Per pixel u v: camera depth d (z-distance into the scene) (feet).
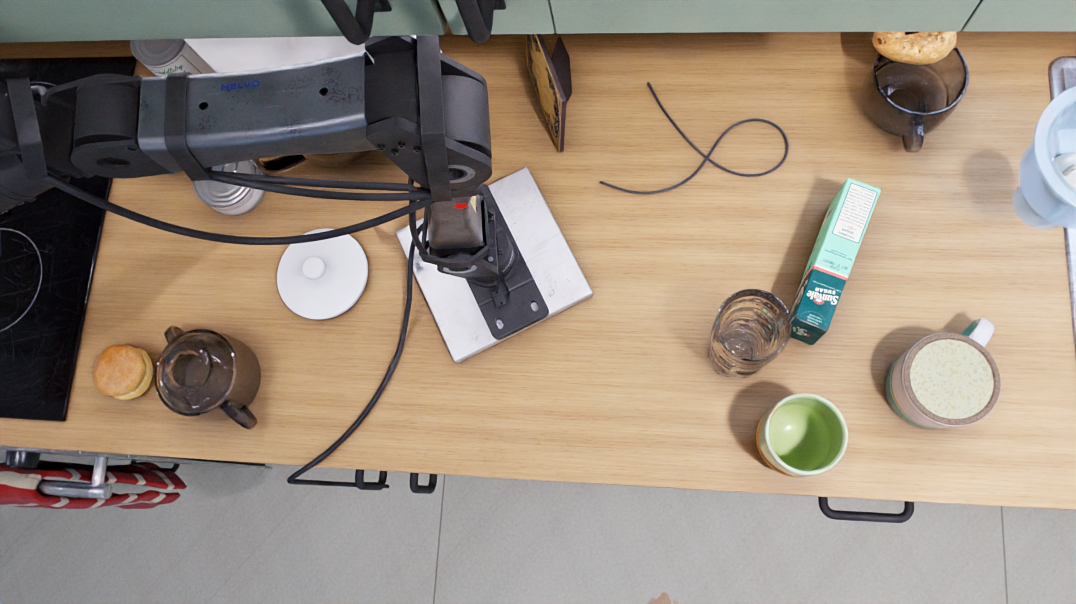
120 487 6.449
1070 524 5.590
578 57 3.610
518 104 3.588
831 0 1.611
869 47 3.462
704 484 3.110
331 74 1.951
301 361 3.417
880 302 3.198
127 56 3.893
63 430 3.467
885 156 3.339
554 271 3.332
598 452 3.185
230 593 6.146
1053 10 1.592
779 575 5.732
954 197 3.265
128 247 3.642
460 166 2.105
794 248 3.290
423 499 6.150
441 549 6.046
